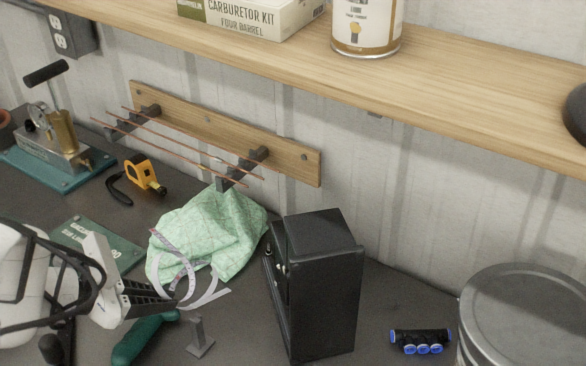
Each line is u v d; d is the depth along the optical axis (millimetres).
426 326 950
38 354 914
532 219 829
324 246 801
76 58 1182
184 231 1037
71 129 1215
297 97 991
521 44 719
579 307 726
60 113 1195
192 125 1160
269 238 1115
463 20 748
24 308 651
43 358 908
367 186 1009
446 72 659
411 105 603
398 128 877
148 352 915
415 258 1038
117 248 1084
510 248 904
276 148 1050
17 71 1522
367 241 1088
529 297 739
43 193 1229
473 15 734
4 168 1300
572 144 545
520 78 646
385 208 986
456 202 915
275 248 998
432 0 756
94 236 796
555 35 692
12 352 917
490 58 686
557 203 812
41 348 815
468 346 718
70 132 1215
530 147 544
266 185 1174
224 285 1023
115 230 1137
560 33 688
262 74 694
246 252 1043
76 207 1193
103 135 1444
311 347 876
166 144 1303
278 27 711
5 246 586
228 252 1049
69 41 1163
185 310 980
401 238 1030
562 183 787
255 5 711
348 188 1040
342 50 691
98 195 1223
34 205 1199
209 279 1034
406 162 923
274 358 904
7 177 1274
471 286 750
